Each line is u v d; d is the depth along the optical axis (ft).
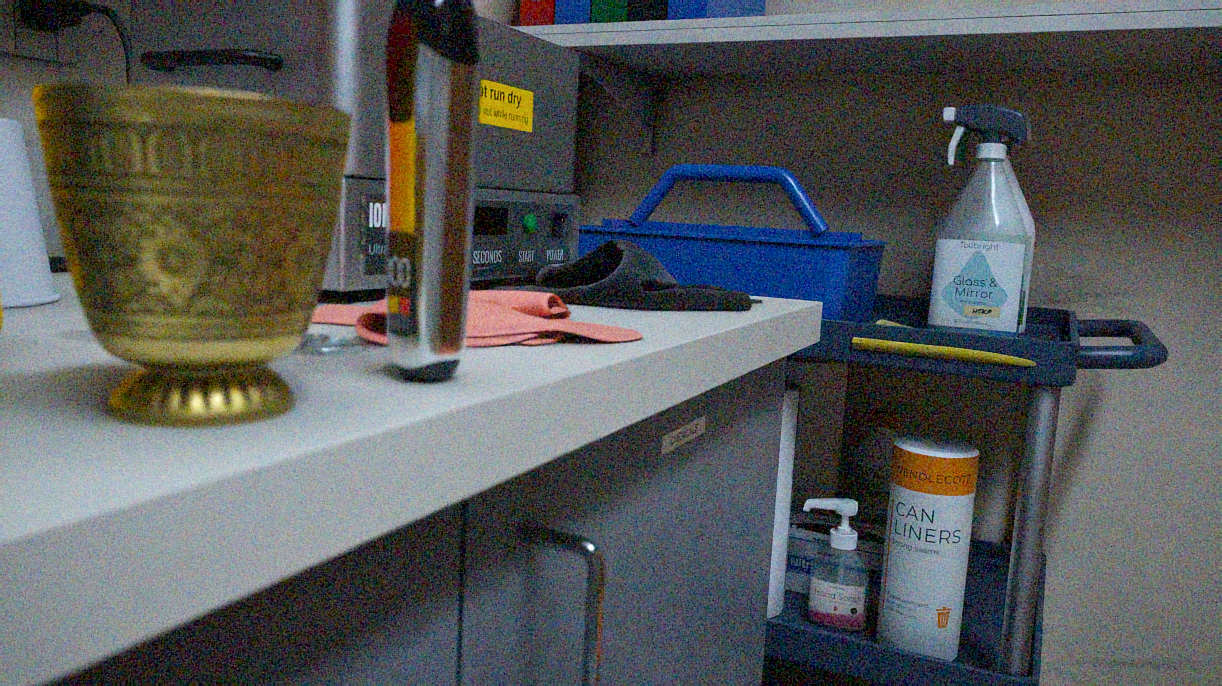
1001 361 3.016
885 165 4.622
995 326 3.546
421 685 1.113
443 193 1.041
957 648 3.429
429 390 1.052
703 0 4.001
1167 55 3.704
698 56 4.298
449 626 1.155
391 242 1.076
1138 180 4.162
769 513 2.509
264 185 0.794
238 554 0.725
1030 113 4.321
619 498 1.588
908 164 4.575
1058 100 4.266
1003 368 3.030
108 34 2.703
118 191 0.760
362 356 1.253
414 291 1.056
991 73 4.375
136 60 1.981
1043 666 4.540
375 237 1.872
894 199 4.620
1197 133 4.049
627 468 1.606
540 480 1.328
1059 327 4.222
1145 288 4.193
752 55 4.197
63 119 0.758
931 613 3.342
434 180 1.035
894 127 4.586
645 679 1.792
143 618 0.652
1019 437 4.482
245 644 0.852
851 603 3.599
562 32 4.222
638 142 5.175
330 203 0.872
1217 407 4.120
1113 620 4.386
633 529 1.659
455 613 1.164
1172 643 4.289
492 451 1.046
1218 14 3.161
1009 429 4.498
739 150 4.933
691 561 1.965
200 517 0.688
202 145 0.758
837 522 4.211
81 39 2.631
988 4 4.351
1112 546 4.356
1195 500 4.192
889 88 4.577
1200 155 4.053
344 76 1.775
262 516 0.743
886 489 4.429
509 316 1.498
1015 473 4.506
